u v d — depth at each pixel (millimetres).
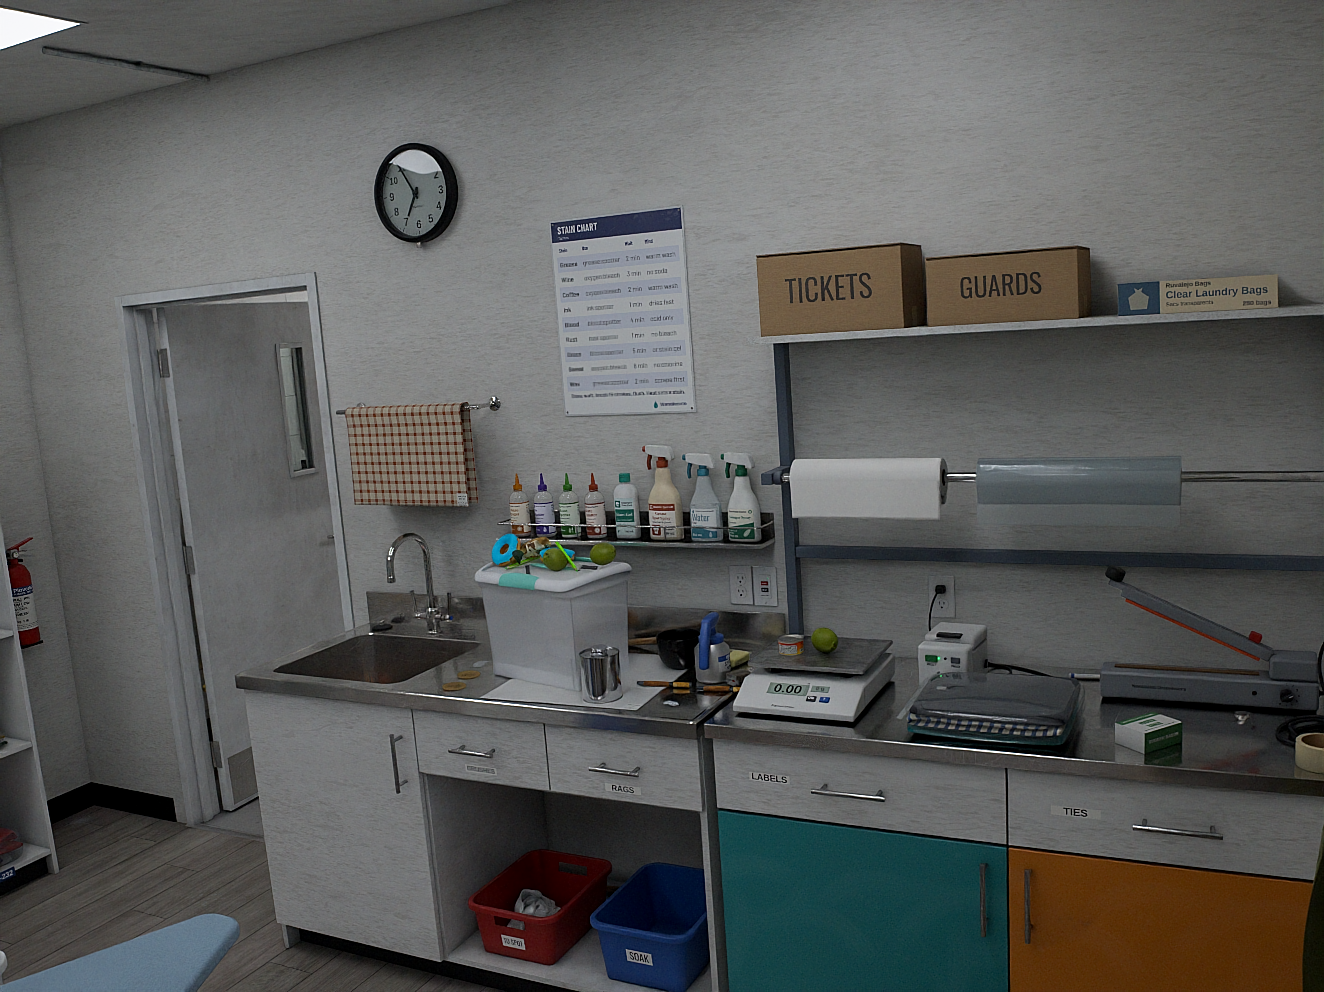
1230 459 2676
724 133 3097
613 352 3351
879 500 2830
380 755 3210
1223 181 2585
